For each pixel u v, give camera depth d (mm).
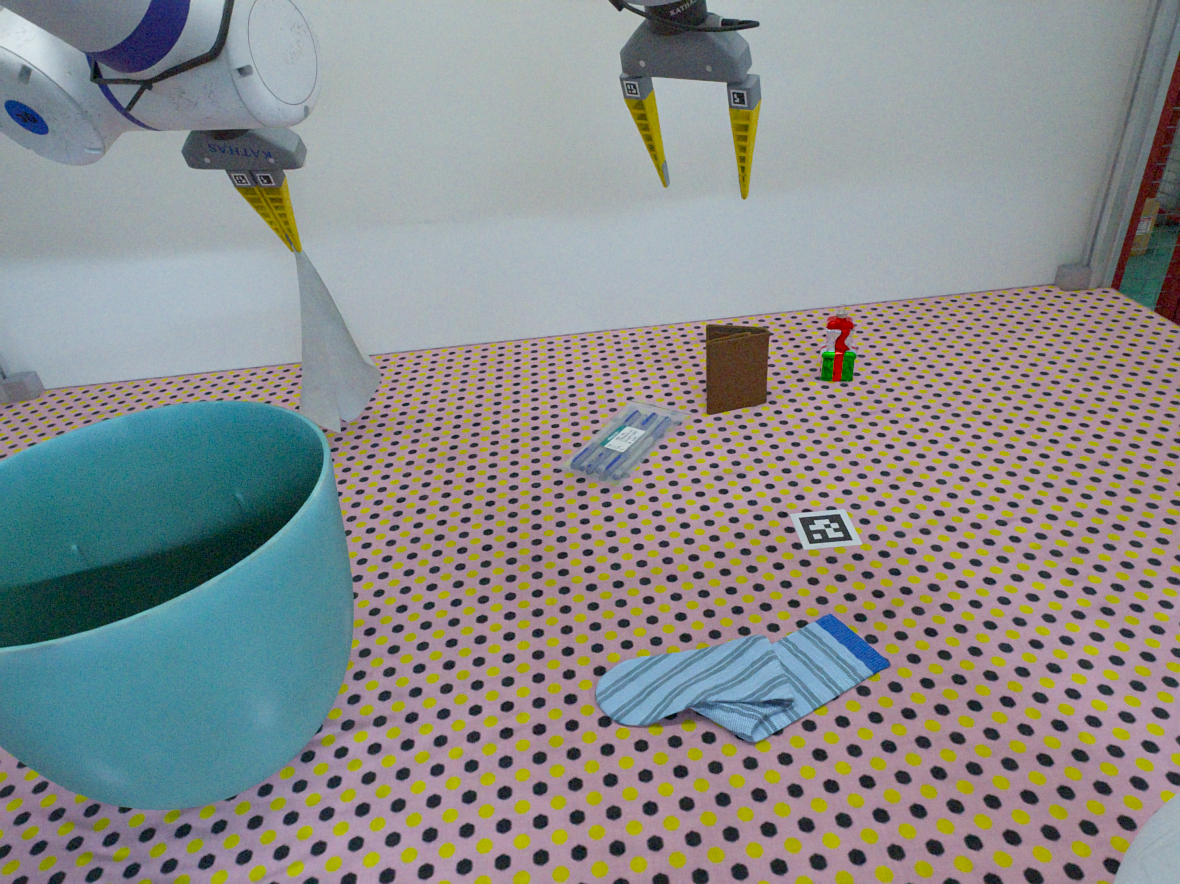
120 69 502
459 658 724
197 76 518
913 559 790
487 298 1281
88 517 678
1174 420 966
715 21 659
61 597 665
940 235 1286
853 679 664
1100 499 847
